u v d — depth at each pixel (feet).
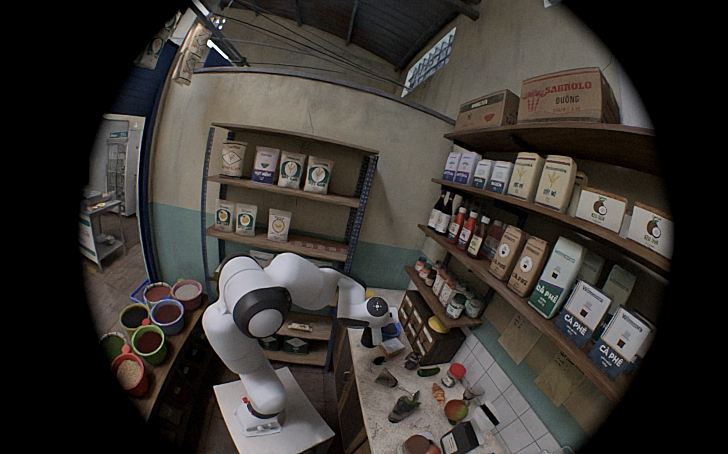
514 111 2.133
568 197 1.448
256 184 3.303
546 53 1.788
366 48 9.949
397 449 1.571
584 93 0.958
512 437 1.482
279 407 1.223
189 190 3.596
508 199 1.985
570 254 1.299
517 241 1.977
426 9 4.953
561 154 1.830
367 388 2.556
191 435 1.682
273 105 3.519
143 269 5.246
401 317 4.293
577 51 1.190
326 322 5.285
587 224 1.066
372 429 1.891
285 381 2.388
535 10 1.553
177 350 2.353
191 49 1.714
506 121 2.166
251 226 3.682
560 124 1.286
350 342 3.493
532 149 2.215
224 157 3.092
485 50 3.383
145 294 2.921
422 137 4.463
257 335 0.967
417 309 3.846
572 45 1.223
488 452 1.489
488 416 1.818
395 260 5.418
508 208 2.431
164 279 4.032
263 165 3.377
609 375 0.579
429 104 6.373
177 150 3.171
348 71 10.461
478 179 2.738
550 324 1.314
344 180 4.448
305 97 3.623
